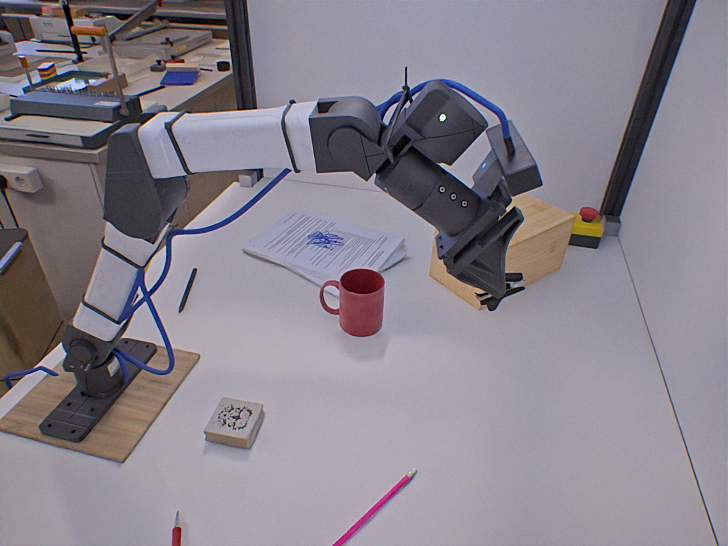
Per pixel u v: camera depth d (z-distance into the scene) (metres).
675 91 1.000
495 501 0.661
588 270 1.104
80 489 0.666
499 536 0.624
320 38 1.219
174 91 2.238
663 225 0.952
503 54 1.138
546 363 0.869
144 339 0.903
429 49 1.171
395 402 0.794
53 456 0.706
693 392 0.739
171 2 3.872
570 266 1.115
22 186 1.752
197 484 0.675
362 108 0.507
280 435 0.740
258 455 0.712
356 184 1.412
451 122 0.480
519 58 1.135
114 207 0.552
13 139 1.707
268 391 0.808
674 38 1.010
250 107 1.321
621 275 1.090
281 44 1.250
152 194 0.539
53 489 0.666
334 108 0.507
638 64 1.084
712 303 0.725
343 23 1.187
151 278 1.054
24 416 0.749
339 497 0.663
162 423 0.754
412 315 0.969
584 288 1.049
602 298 1.022
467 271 0.579
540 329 0.942
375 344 0.902
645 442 0.740
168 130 0.511
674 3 0.978
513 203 1.076
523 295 1.026
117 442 0.715
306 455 0.713
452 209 0.533
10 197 1.849
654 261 0.968
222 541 0.614
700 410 0.711
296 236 1.157
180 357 0.854
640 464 0.710
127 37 2.768
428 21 1.140
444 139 0.488
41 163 1.731
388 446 0.728
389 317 0.963
